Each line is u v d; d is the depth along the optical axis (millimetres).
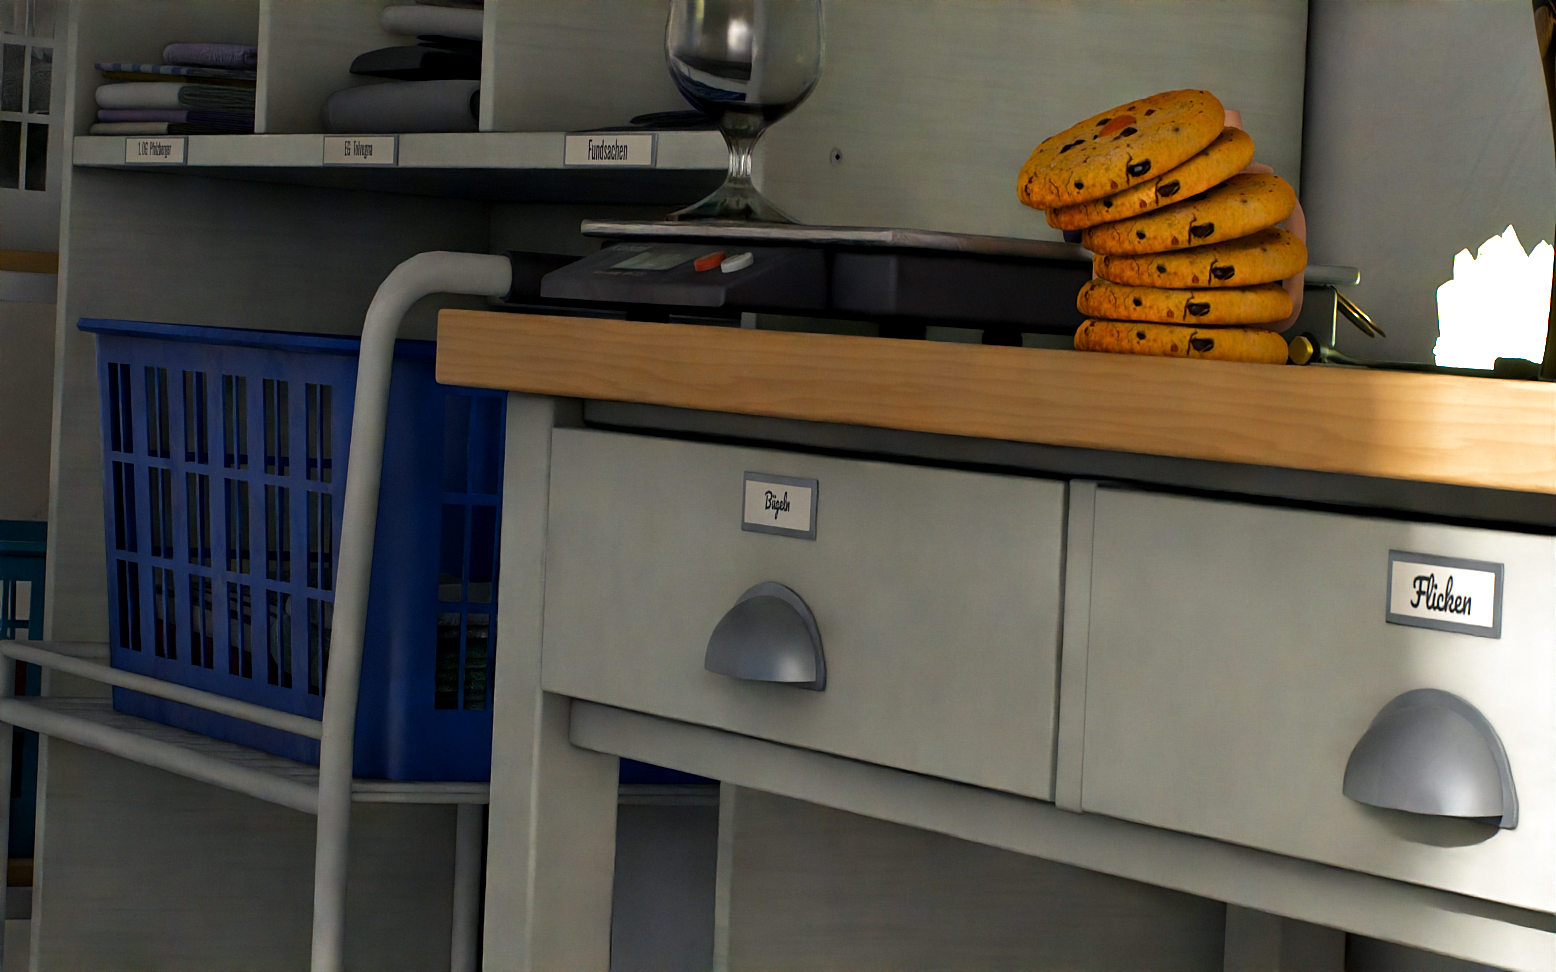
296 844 3730
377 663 3093
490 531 3629
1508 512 1813
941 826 2167
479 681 3187
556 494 2473
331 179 3486
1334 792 1873
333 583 3117
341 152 3167
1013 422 2033
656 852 3575
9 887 3665
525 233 3739
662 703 2365
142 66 3503
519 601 2507
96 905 3643
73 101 3605
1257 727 1920
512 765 2509
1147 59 2802
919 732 2149
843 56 2690
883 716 2177
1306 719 1891
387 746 3099
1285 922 2752
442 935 3802
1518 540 1777
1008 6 2748
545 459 2486
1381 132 2807
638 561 2391
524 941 2491
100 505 3630
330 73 3319
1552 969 1783
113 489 3455
